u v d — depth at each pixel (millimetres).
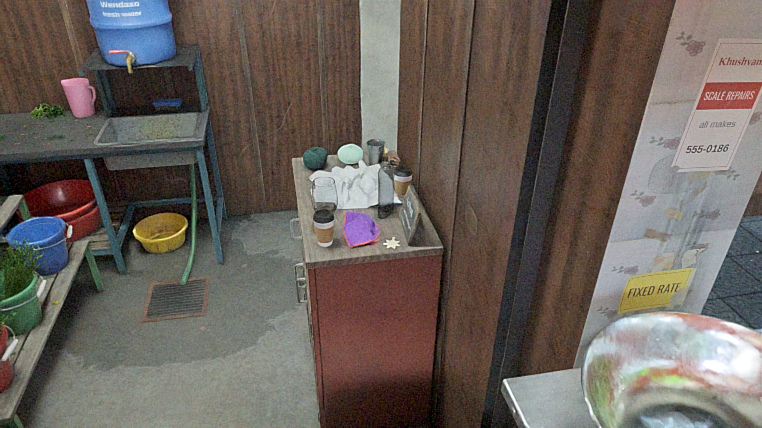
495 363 1300
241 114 3081
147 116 2816
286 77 3020
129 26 2390
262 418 2154
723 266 3011
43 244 2311
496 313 1343
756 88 739
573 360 984
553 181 979
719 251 900
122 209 3114
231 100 3028
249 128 3134
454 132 1528
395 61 3072
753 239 3236
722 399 796
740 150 794
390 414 2062
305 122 3181
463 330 1626
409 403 2049
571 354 989
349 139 3292
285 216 3412
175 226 3228
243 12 2801
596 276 883
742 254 3109
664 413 788
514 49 1099
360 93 3159
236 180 3290
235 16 2804
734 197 841
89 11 2425
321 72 3037
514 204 1173
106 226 2738
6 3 2578
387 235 1720
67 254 2479
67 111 2868
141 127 2837
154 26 2450
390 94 3170
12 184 3039
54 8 2628
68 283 2379
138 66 2503
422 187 1945
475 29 1297
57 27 2673
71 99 2740
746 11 676
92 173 2580
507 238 1229
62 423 2128
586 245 903
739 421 773
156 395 2244
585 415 787
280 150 3243
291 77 3026
